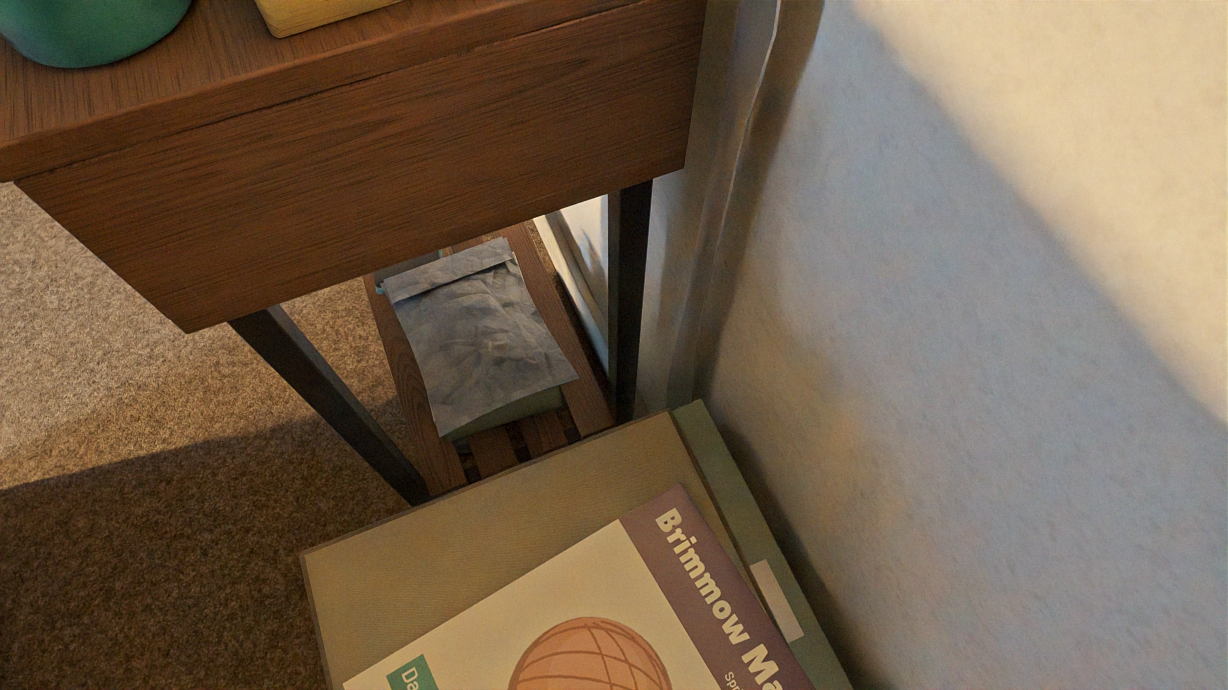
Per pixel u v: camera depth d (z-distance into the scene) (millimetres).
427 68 313
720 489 566
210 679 903
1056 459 262
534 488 538
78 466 1034
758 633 487
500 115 353
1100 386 231
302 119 309
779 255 419
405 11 300
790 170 371
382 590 503
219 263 361
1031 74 214
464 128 351
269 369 1106
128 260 336
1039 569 293
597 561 510
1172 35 173
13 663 911
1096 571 263
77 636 927
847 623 528
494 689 472
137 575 963
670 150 431
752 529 551
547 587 502
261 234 356
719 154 384
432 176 370
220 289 377
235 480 1024
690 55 370
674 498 531
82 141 277
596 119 383
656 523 523
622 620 492
